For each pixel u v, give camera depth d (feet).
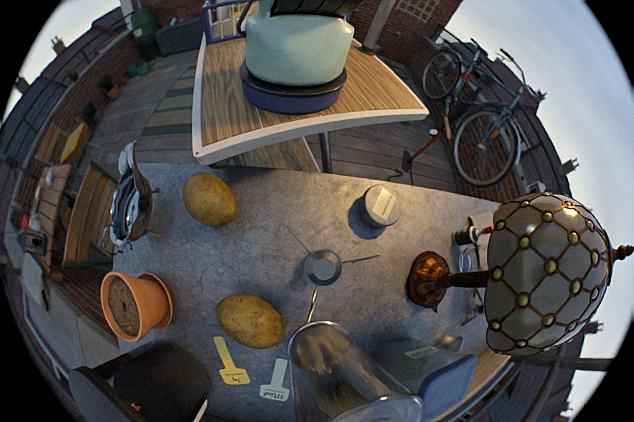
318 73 0.607
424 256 0.965
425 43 5.896
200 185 0.638
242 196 0.899
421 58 6.538
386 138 5.280
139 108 3.791
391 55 7.818
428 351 0.568
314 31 0.470
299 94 0.647
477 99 3.924
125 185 0.544
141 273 0.579
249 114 0.720
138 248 0.647
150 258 0.657
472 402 2.237
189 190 0.629
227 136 0.661
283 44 0.465
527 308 0.188
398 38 6.361
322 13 0.428
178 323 0.590
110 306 0.309
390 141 5.276
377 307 0.849
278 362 0.649
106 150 2.988
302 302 0.790
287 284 0.805
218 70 0.799
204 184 0.647
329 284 0.615
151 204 0.635
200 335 0.604
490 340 0.276
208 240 0.785
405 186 1.149
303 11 0.393
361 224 0.989
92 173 0.863
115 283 0.362
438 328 0.858
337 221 0.965
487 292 0.334
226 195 0.707
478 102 3.193
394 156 5.088
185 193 0.632
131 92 3.908
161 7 2.561
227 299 0.592
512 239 0.313
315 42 0.503
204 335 0.611
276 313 0.633
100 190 1.073
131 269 0.590
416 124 6.017
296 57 0.520
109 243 1.428
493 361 0.620
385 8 0.759
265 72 0.572
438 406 0.281
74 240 0.583
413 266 0.944
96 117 2.758
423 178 5.090
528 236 0.259
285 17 0.392
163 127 3.796
